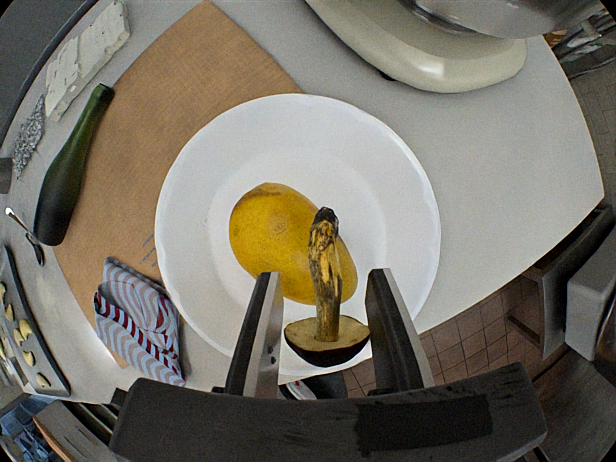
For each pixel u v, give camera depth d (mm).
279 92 209
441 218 214
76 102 236
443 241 216
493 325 1106
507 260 211
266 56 205
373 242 216
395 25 161
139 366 246
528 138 191
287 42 205
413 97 202
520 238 206
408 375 55
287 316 232
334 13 170
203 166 193
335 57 204
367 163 193
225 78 212
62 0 138
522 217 203
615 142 421
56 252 265
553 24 55
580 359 856
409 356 61
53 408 777
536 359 1099
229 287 230
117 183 237
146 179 232
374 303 90
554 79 170
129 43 218
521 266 210
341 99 209
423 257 188
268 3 199
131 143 229
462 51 157
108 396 302
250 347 68
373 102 207
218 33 205
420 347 63
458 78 167
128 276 233
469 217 211
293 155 206
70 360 306
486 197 206
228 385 56
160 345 246
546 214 199
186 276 209
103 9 211
